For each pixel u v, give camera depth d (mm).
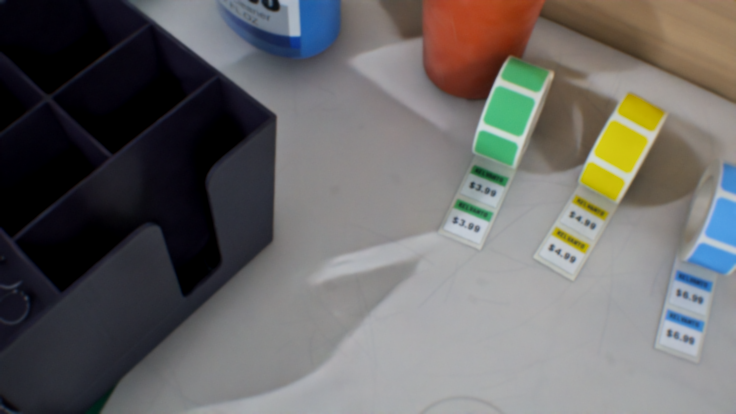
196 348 425
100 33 440
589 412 415
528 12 447
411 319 439
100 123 402
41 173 389
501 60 480
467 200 477
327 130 499
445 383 421
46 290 342
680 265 460
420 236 465
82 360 361
